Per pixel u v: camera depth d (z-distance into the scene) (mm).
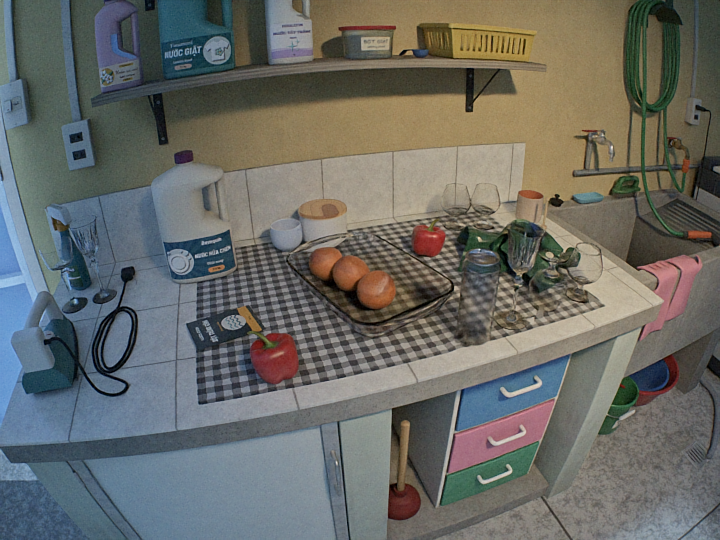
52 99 907
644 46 1192
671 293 1072
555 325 860
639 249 1602
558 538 1153
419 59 954
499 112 1292
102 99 792
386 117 1206
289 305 957
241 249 1192
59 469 670
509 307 923
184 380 754
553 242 1020
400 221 1318
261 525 911
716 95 1541
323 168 1213
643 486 1256
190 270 1023
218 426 681
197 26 827
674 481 1237
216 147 1111
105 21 756
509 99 1281
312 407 717
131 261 1156
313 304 958
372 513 988
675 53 1279
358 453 854
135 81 847
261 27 1001
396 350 820
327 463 846
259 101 1090
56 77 886
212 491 811
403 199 1325
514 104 1293
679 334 1226
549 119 1352
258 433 711
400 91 1182
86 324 898
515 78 1253
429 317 905
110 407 684
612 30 1256
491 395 1032
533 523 1221
